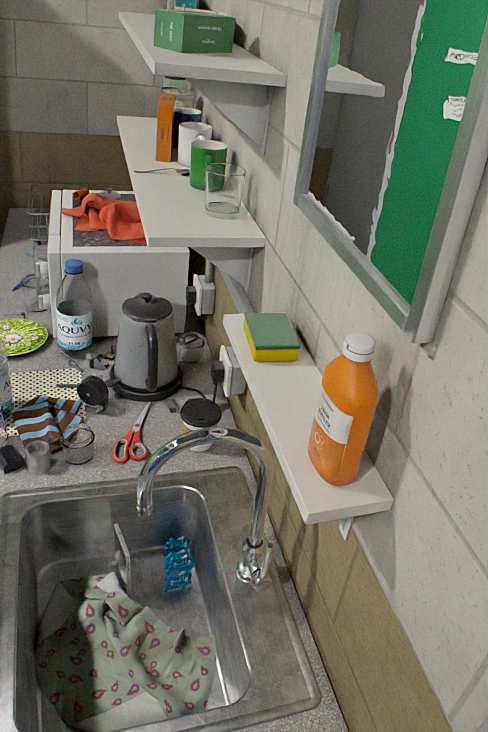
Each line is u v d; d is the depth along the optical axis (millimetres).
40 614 1103
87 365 1524
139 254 1530
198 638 1119
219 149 1272
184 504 1248
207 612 1168
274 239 1090
